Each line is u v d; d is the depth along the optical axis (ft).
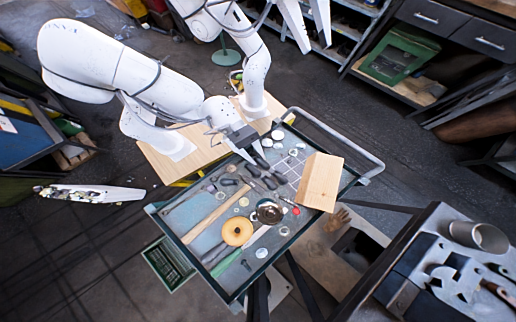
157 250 3.517
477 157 4.563
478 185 4.260
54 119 4.705
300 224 1.484
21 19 6.832
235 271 1.345
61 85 0.724
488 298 1.212
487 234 1.330
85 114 5.034
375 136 4.799
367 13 3.998
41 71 5.711
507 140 4.013
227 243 1.297
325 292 3.384
